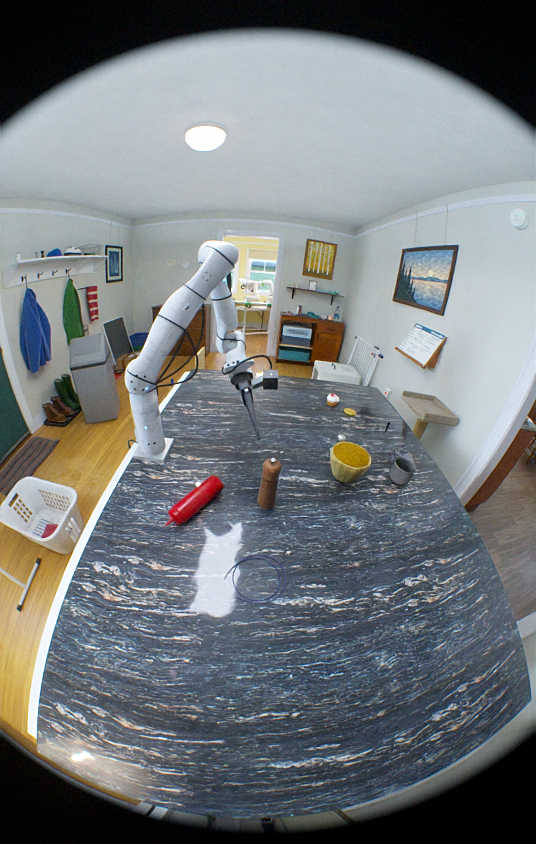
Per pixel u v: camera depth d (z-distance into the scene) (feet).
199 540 1.865
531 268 1.680
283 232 9.424
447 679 0.787
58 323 6.225
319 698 0.875
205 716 0.720
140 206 6.604
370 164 2.967
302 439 3.207
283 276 10.840
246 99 1.218
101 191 4.099
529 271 1.750
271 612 1.425
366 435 3.449
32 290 4.189
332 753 0.474
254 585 1.596
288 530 2.047
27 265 3.723
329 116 1.537
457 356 4.108
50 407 6.053
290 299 11.571
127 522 1.876
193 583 1.544
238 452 2.862
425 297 4.977
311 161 3.468
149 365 1.974
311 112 1.503
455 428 4.206
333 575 1.699
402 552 1.869
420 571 1.686
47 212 3.369
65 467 4.966
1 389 4.195
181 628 1.237
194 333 11.457
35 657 1.380
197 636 1.210
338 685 0.949
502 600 1.228
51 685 0.505
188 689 0.871
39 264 4.244
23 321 4.344
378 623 1.331
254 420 2.160
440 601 1.407
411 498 2.449
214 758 0.436
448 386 4.458
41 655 0.670
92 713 0.478
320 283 10.998
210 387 4.222
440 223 3.629
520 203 1.149
